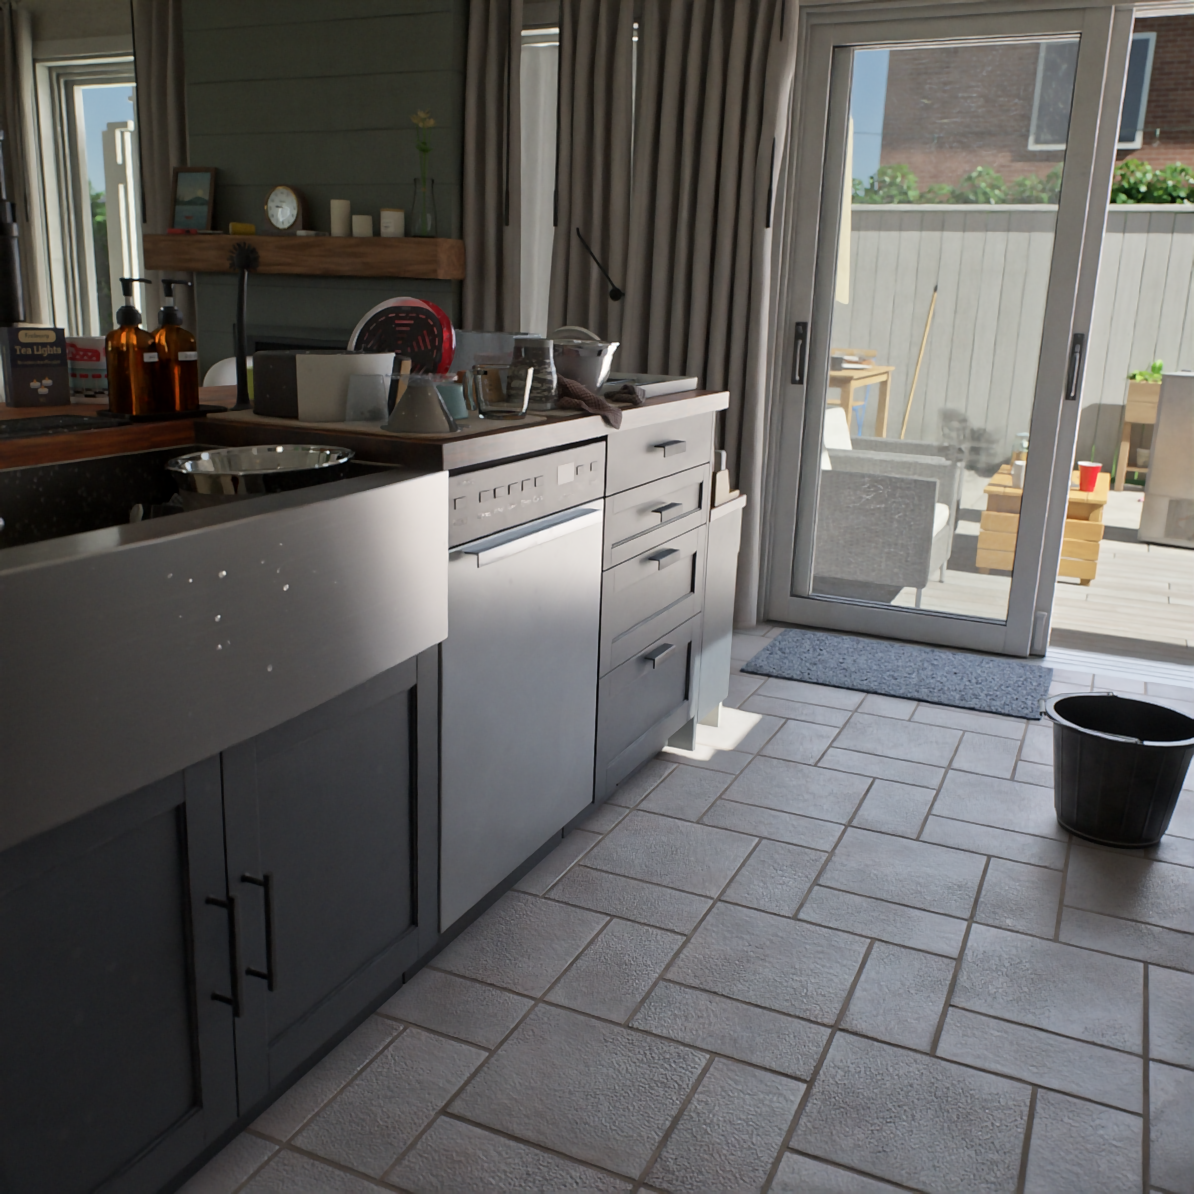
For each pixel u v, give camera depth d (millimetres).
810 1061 1800
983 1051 1839
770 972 2036
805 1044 1841
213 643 1262
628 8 3837
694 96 3788
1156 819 2523
